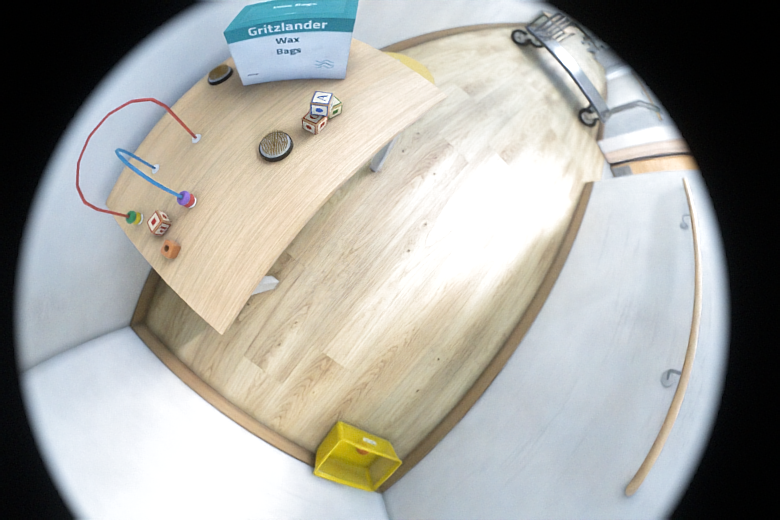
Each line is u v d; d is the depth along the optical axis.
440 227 0.884
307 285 0.833
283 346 0.856
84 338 0.335
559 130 0.904
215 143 0.284
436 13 0.376
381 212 0.831
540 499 0.436
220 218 0.320
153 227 0.262
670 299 0.313
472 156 0.847
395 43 0.568
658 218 0.396
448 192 0.862
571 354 0.685
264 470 0.680
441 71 0.718
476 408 0.953
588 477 0.351
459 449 0.867
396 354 0.949
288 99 0.292
